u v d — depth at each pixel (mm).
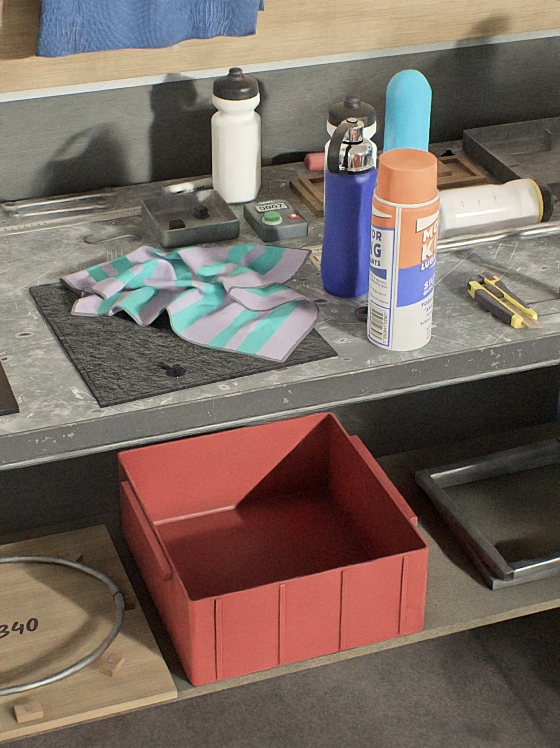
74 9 2089
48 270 2084
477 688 2588
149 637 2226
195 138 2368
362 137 1924
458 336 1929
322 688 2586
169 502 2474
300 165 2407
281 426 2476
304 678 2608
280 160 2441
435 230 1830
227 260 2084
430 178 1789
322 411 2727
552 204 2177
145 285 1998
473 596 2335
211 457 2458
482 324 1956
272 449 2494
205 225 2142
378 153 2451
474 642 2691
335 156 1877
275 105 2388
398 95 2078
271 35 2304
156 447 2410
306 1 2297
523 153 2441
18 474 2566
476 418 2865
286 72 2366
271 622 2143
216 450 2454
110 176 2350
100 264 2066
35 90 2238
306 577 2123
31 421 1750
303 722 2515
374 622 2215
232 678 2174
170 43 2159
